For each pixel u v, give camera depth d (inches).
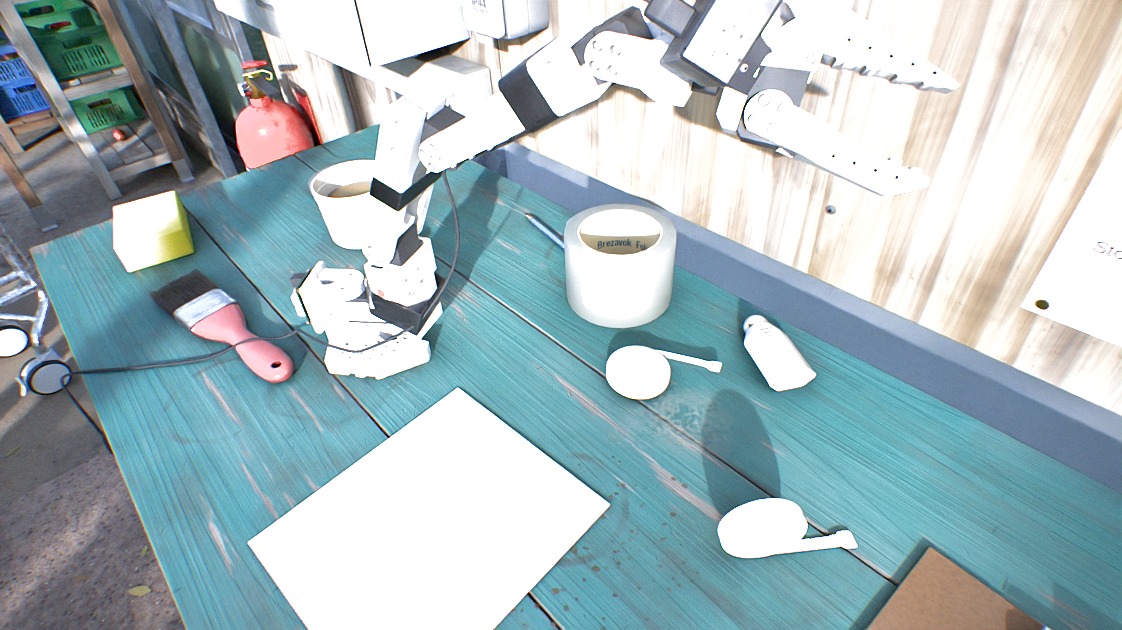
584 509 16.88
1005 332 17.26
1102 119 13.57
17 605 50.90
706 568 15.50
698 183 23.18
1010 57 14.29
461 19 28.71
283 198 31.87
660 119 23.12
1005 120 14.93
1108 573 14.88
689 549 15.92
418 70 31.74
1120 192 13.90
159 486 18.28
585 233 23.38
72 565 53.44
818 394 19.72
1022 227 15.73
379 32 26.30
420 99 15.25
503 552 16.03
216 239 29.06
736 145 21.11
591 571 15.60
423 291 20.28
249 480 18.28
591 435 18.94
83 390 70.24
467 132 14.32
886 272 19.12
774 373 19.59
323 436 19.44
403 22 26.84
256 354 21.75
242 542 16.72
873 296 19.85
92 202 106.02
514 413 19.79
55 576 52.73
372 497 17.53
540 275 25.48
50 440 64.68
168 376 21.93
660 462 18.04
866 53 11.04
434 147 15.13
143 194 107.36
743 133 11.74
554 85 12.68
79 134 99.02
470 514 16.94
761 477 17.45
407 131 15.00
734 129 11.81
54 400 69.24
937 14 14.97
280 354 21.71
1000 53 14.40
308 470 18.45
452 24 28.50
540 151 29.73
